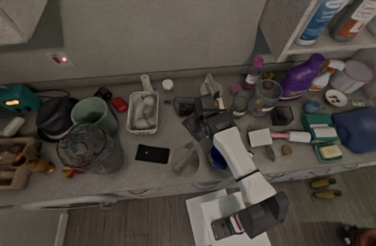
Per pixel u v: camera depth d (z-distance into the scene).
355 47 0.679
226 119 0.458
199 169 0.835
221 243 0.707
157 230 1.501
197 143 0.893
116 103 0.950
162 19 0.757
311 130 0.877
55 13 0.687
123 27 0.769
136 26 0.771
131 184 0.801
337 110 0.991
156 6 0.706
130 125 0.880
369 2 0.550
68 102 0.879
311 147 0.889
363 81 0.939
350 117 0.930
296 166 0.845
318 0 0.545
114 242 1.459
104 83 1.042
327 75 0.917
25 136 0.901
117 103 0.950
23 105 0.890
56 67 0.920
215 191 1.637
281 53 0.664
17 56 0.837
